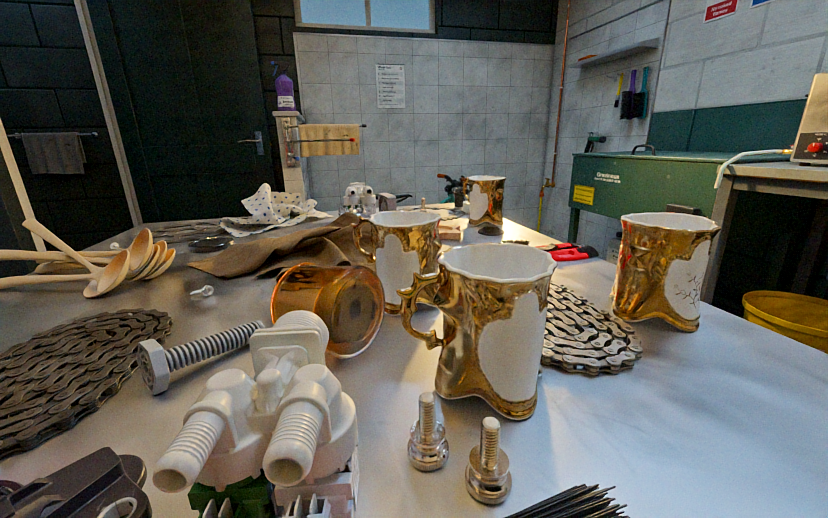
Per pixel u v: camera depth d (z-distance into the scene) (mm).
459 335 174
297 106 2434
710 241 234
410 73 2546
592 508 110
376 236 277
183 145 2233
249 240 511
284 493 120
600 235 2455
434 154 2756
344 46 2393
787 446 156
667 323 260
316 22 2399
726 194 1137
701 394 188
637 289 257
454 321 173
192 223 621
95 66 2051
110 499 105
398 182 2749
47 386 195
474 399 188
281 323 152
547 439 162
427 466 147
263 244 401
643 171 1474
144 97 2124
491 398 175
